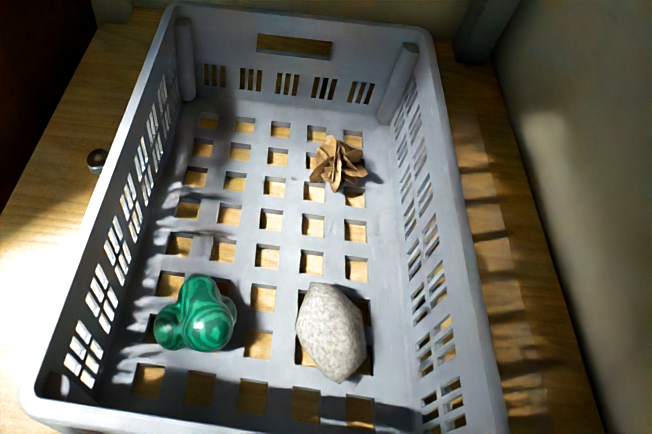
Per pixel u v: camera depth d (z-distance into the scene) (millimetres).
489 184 598
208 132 620
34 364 301
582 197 504
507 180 603
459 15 766
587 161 503
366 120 644
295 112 648
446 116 451
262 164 590
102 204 378
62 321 325
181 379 433
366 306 494
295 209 551
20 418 418
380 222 545
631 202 436
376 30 539
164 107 551
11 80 617
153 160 528
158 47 498
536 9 642
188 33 562
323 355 420
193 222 535
